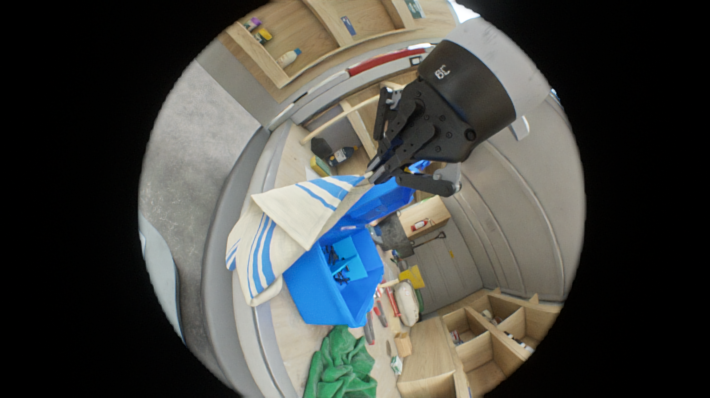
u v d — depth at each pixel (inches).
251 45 6.22
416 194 55.54
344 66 17.47
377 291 20.92
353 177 6.37
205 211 17.36
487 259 51.07
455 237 83.02
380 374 11.20
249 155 17.67
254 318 5.84
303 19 6.65
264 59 9.71
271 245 6.34
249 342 5.14
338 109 30.02
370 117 33.75
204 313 4.58
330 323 8.20
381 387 8.92
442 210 78.78
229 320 6.18
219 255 8.85
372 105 30.75
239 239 8.07
